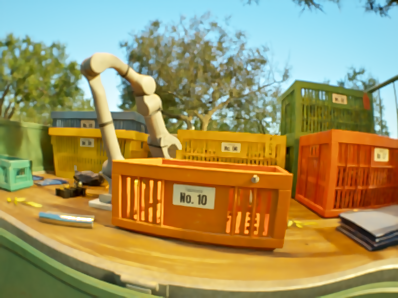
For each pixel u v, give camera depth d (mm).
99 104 669
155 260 401
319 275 327
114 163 543
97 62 620
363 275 284
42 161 1238
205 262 411
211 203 499
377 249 364
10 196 563
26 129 1058
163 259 409
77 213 610
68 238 419
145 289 312
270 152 1102
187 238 500
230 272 372
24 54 5264
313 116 1131
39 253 325
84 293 300
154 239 508
